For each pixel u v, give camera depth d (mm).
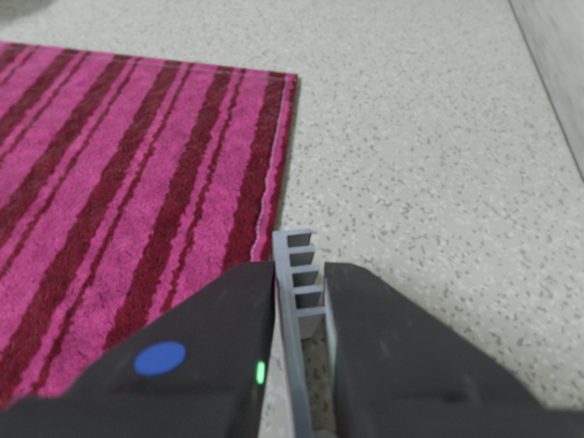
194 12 288
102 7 285
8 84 218
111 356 65
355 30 286
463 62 268
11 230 160
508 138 220
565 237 179
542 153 214
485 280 162
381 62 261
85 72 229
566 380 139
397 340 70
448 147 213
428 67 261
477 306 155
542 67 294
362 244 170
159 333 73
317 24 288
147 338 71
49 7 281
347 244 170
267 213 173
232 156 194
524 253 172
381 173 197
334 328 79
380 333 73
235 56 255
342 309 83
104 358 64
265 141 202
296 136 211
